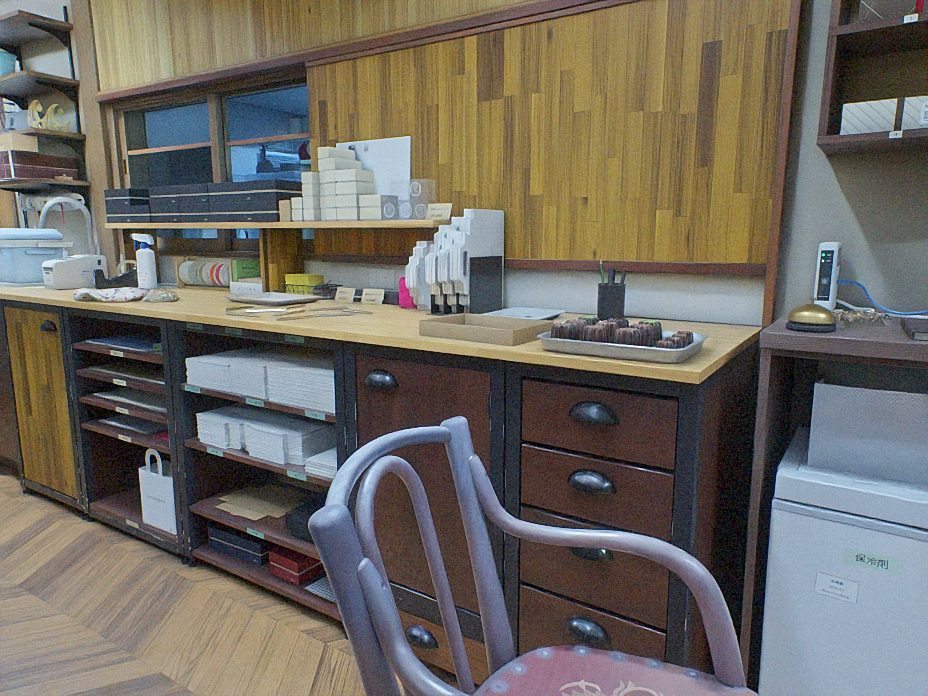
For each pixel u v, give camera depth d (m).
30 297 2.397
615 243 1.781
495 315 1.717
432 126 2.056
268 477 2.315
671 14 1.620
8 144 3.021
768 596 1.301
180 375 2.007
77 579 2.053
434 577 0.926
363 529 0.782
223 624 1.810
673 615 1.214
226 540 2.077
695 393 1.130
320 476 1.733
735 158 1.585
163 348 2.020
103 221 3.208
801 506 1.242
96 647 1.719
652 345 1.276
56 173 3.205
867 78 1.444
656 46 1.649
